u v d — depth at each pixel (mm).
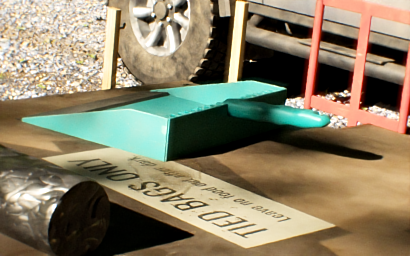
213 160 1323
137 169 1263
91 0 8701
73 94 1555
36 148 1304
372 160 1384
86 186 987
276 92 1463
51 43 7039
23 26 7521
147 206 1151
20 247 1018
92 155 1297
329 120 1318
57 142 1334
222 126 1378
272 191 1234
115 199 1163
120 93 1585
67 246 988
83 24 7684
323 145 1427
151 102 1535
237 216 1146
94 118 1343
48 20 7761
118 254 1023
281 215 1162
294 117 1330
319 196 1233
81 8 8315
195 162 1309
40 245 981
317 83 6708
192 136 1331
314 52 3516
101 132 1341
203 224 1115
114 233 1071
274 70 6905
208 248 1057
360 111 3424
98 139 1345
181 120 1306
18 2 8316
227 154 1351
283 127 1492
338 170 1331
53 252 978
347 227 1147
